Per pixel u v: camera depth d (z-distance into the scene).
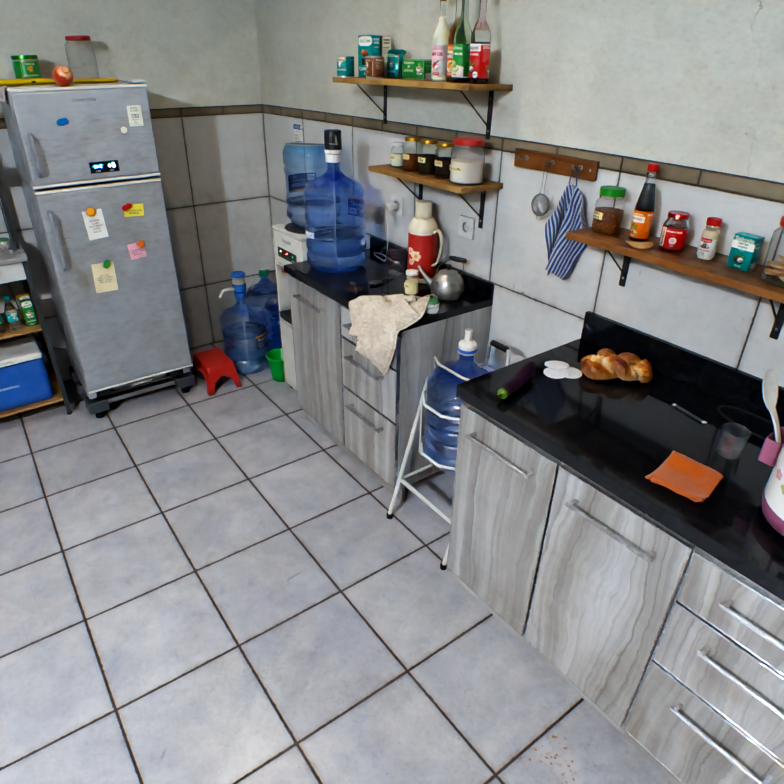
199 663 1.840
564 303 2.059
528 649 1.907
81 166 2.467
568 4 1.705
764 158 1.409
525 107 1.945
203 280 3.685
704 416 1.586
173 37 3.012
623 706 1.560
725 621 1.223
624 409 1.612
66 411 3.135
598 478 1.378
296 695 1.754
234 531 2.367
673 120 1.563
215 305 3.805
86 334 2.773
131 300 2.837
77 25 2.740
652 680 1.445
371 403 2.417
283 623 1.982
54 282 2.768
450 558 2.075
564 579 1.610
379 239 2.856
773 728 1.194
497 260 2.263
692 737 1.387
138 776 1.532
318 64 2.850
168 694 1.743
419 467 2.512
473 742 1.636
